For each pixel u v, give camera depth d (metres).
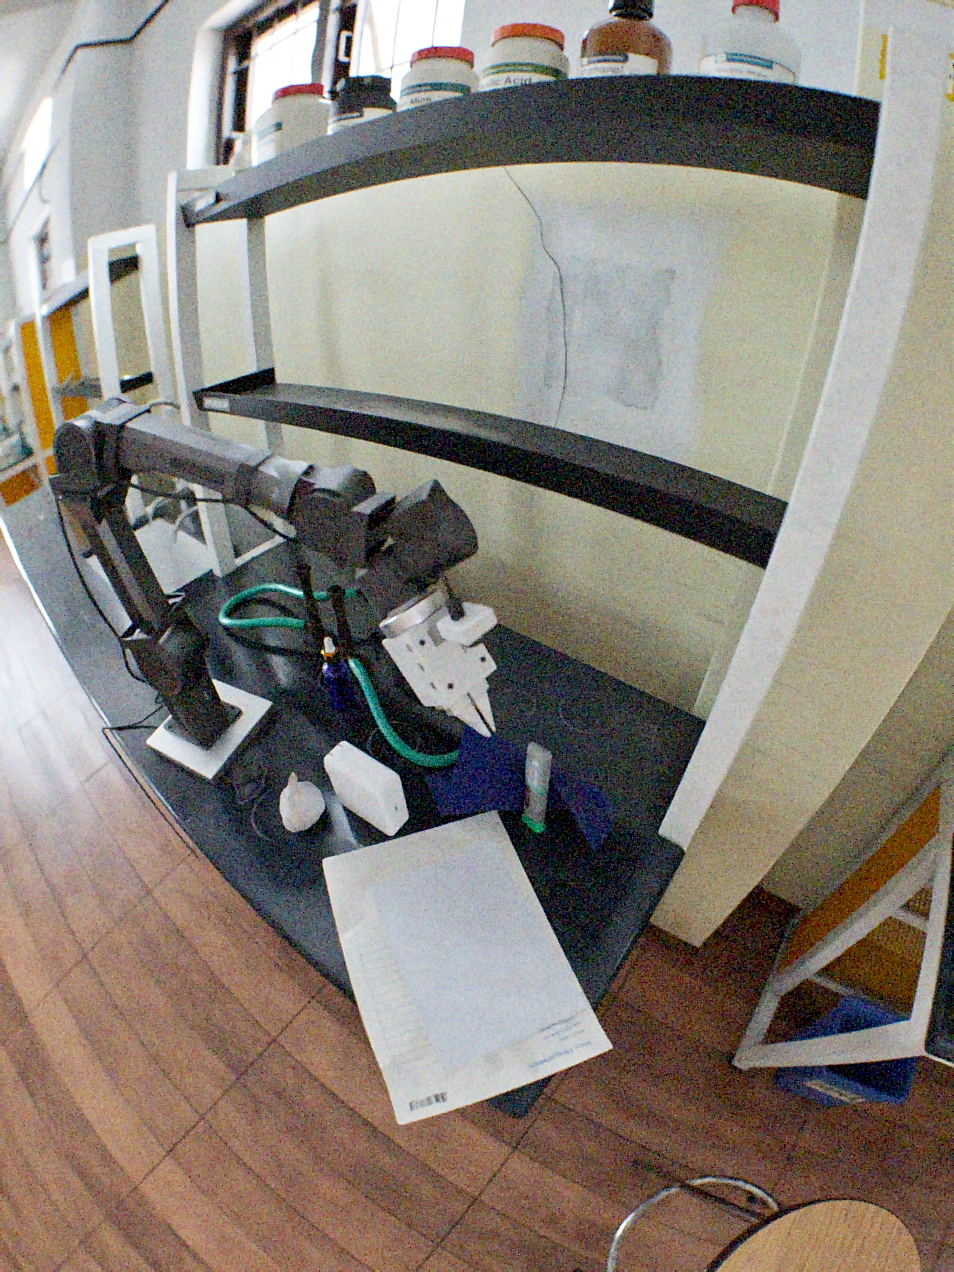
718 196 0.510
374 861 0.545
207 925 1.160
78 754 1.469
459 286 0.800
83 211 0.907
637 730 0.720
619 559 0.995
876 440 0.436
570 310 0.739
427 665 0.468
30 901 1.044
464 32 0.422
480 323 0.832
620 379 0.777
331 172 0.369
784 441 0.495
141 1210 0.563
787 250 0.518
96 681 0.686
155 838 1.310
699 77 0.182
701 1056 1.061
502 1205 0.782
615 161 0.352
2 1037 0.721
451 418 0.605
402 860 0.551
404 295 0.863
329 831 0.565
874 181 0.178
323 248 0.865
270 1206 0.684
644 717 0.738
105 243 0.623
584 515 0.978
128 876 1.202
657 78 0.194
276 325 1.077
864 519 0.492
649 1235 0.735
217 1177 0.699
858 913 0.854
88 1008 0.894
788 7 0.235
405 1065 0.399
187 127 0.721
